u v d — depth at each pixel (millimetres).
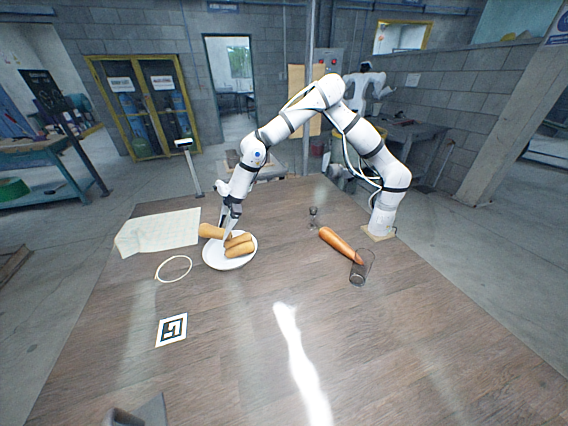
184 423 465
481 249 1953
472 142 2443
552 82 1772
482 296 1558
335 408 479
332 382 519
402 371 533
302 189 1365
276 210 1167
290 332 621
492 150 2251
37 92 2180
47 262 1977
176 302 713
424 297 702
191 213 1165
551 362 1203
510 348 569
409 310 666
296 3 4075
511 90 2045
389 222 895
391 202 831
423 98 2865
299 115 638
